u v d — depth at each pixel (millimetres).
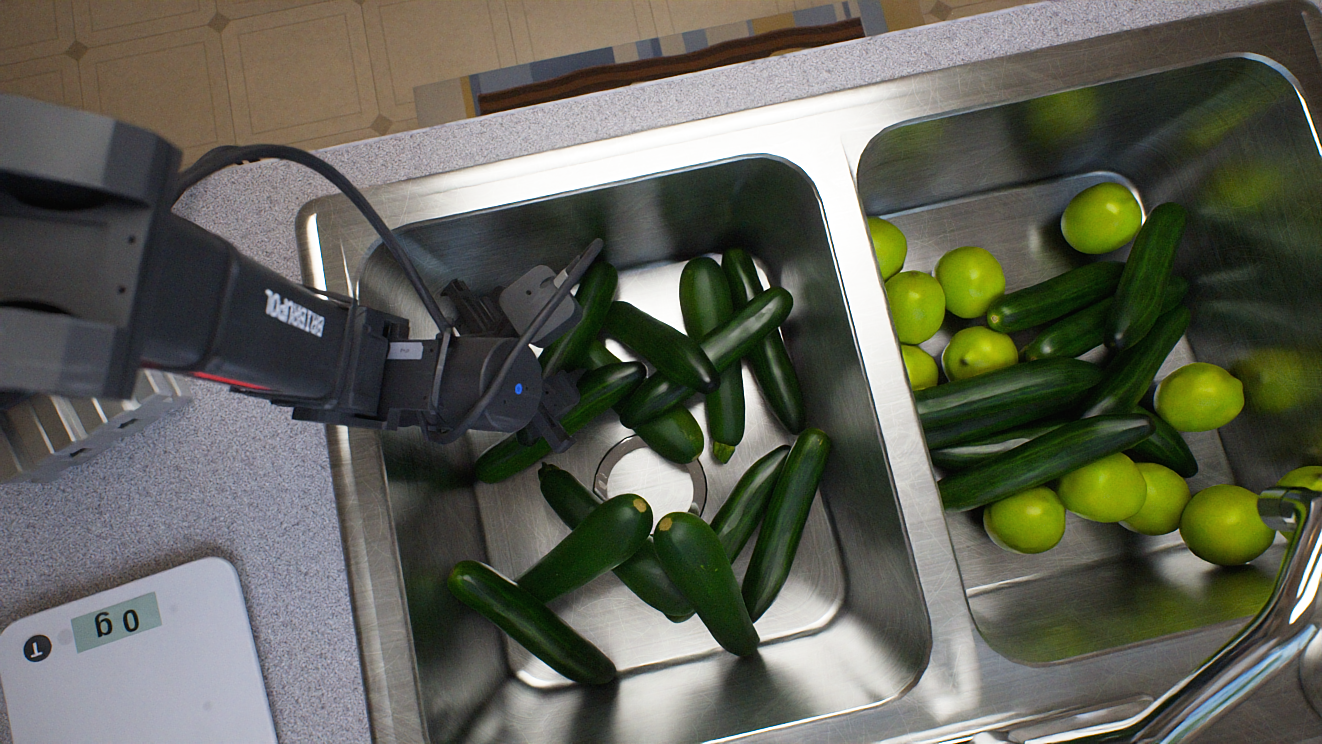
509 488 733
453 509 665
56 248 232
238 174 581
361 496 542
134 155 229
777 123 584
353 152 583
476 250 642
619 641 712
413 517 577
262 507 544
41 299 228
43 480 535
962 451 703
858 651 623
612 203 610
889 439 548
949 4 1597
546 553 724
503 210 580
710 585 597
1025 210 774
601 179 577
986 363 682
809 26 1578
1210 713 373
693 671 675
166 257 252
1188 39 594
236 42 1584
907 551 541
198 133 1554
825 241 580
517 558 723
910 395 553
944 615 530
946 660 526
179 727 505
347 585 535
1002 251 768
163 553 539
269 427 552
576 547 623
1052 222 772
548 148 584
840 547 720
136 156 229
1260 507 407
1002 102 589
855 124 584
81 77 1572
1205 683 374
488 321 618
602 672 675
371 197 574
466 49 1582
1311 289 614
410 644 529
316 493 545
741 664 665
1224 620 534
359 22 1591
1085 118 650
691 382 600
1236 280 683
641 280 763
